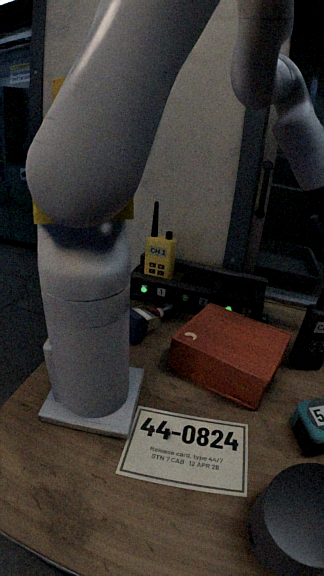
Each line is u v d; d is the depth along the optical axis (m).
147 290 0.598
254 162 0.538
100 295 0.269
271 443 0.344
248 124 0.508
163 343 0.512
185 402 0.402
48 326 0.302
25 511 0.247
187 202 0.627
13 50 2.769
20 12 2.504
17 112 2.569
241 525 0.251
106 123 0.186
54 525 0.239
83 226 0.226
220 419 0.378
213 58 0.472
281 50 0.430
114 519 0.254
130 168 0.210
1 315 2.045
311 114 0.341
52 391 0.380
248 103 0.351
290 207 2.705
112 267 0.269
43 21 0.513
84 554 0.218
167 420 0.372
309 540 0.189
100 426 0.340
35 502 0.258
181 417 0.377
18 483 0.273
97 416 0.350
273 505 0.222
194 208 0.628
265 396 0.416
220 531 0.246
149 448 0.333
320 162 0.359
